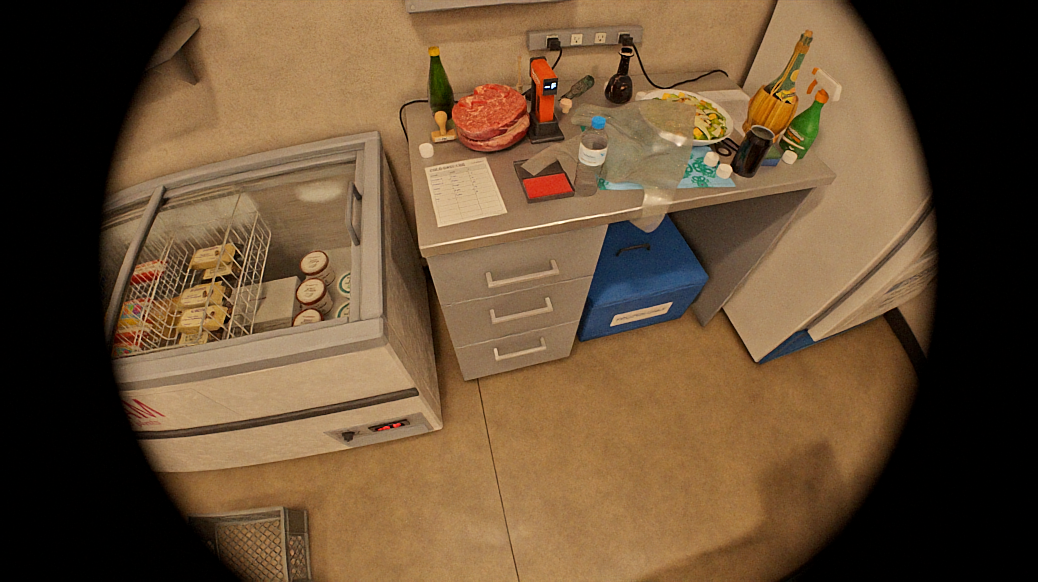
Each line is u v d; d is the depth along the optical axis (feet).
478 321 3.369
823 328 3.837
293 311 3.961
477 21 3.097
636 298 4.512
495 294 3.101
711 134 2.929
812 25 3.051
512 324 3.583
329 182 3.584
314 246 4.191
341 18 2.789
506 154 2.973
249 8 2.501
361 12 2.798
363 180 3.089
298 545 3.420
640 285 4.498
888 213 2.775
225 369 2.093
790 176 2.884
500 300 3.175
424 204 2.612
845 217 3.233
